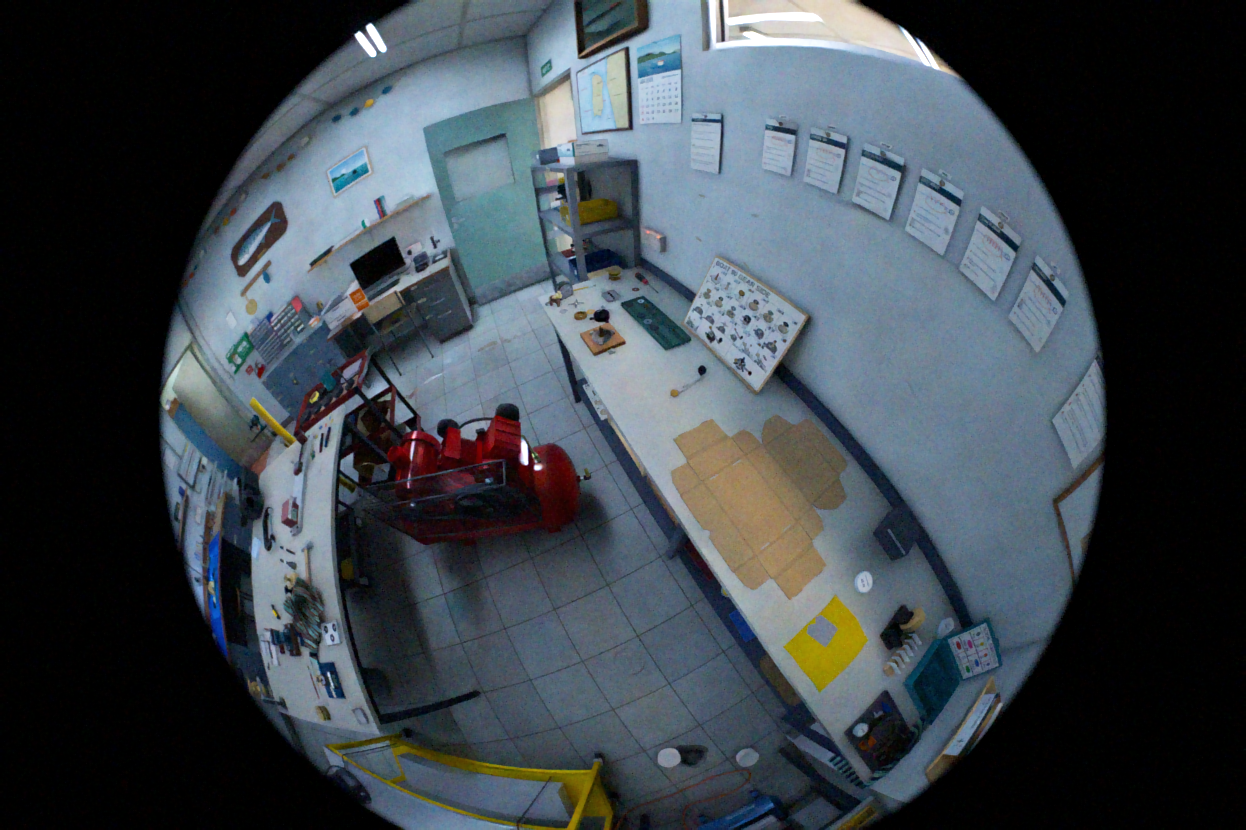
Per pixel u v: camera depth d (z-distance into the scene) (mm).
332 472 795
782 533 670
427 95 929
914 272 395
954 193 190
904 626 406
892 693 321
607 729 849
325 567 563
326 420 966
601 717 892
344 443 1261
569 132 1920
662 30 375
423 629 1088
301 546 583
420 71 660
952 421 426
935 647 336
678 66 495
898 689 321
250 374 1275
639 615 1216
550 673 1031
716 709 889
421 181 1591
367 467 1437
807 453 801
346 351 1991
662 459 819
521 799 381
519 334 2463
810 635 503
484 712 846
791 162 502
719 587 1141
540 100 1480
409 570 1289
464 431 1874
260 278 903
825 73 221
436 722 734
